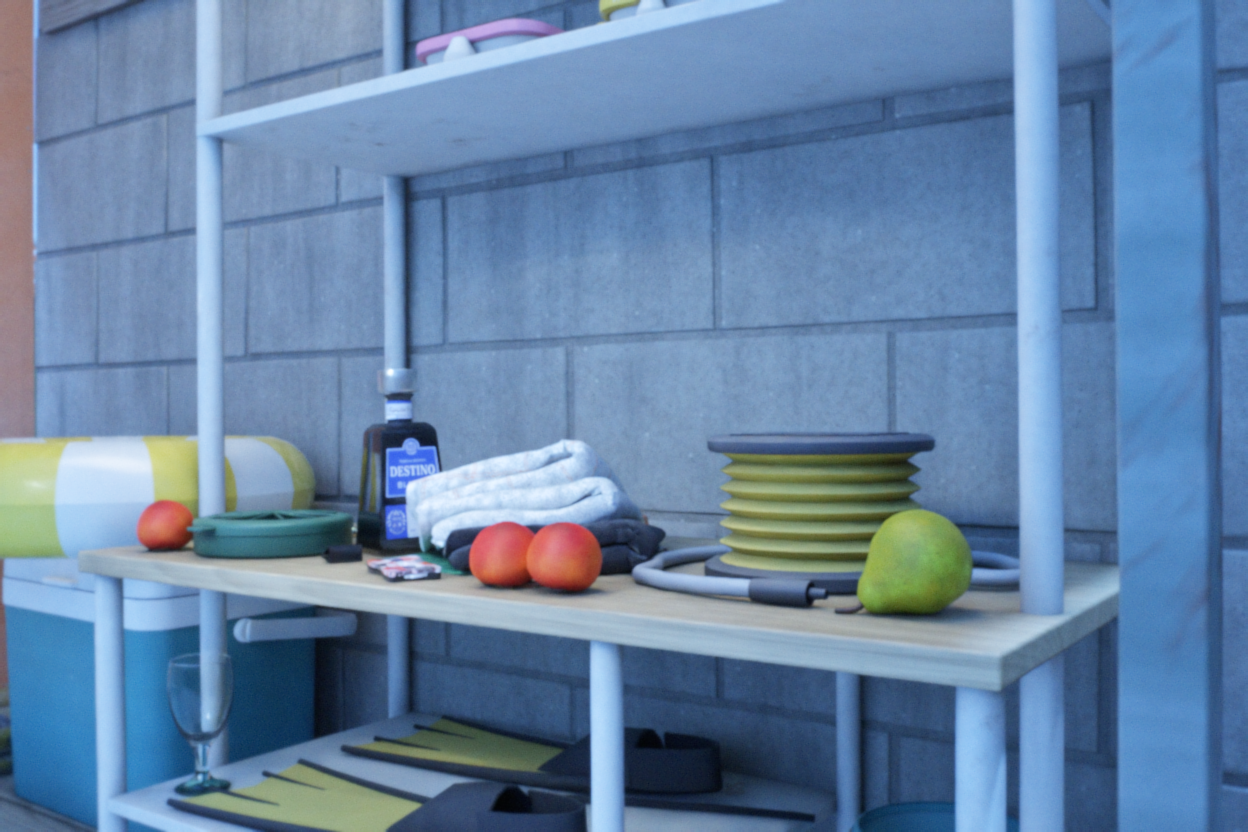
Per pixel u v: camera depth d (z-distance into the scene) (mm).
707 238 1300
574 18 1402
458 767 1269
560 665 1418
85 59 2005
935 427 1151
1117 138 553
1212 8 554
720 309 1295
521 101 1176
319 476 1663
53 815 1476
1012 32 967
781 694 1249
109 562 1173
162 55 1877
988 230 1120
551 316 1424
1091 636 1068
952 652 682
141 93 1910
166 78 1871
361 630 1616
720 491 1291
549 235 1426
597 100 1175
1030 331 790
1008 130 1109
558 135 1323
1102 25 949
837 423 1212
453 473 1093
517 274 1454
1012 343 1108
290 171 1698
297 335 1689
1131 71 549
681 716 1320
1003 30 962
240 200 1763
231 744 1424
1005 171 1111
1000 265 1114
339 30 1637
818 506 903
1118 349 554
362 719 1615
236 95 1769
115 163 1953
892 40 989
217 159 1311
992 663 668
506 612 875
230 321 1778
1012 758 1109
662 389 1333
